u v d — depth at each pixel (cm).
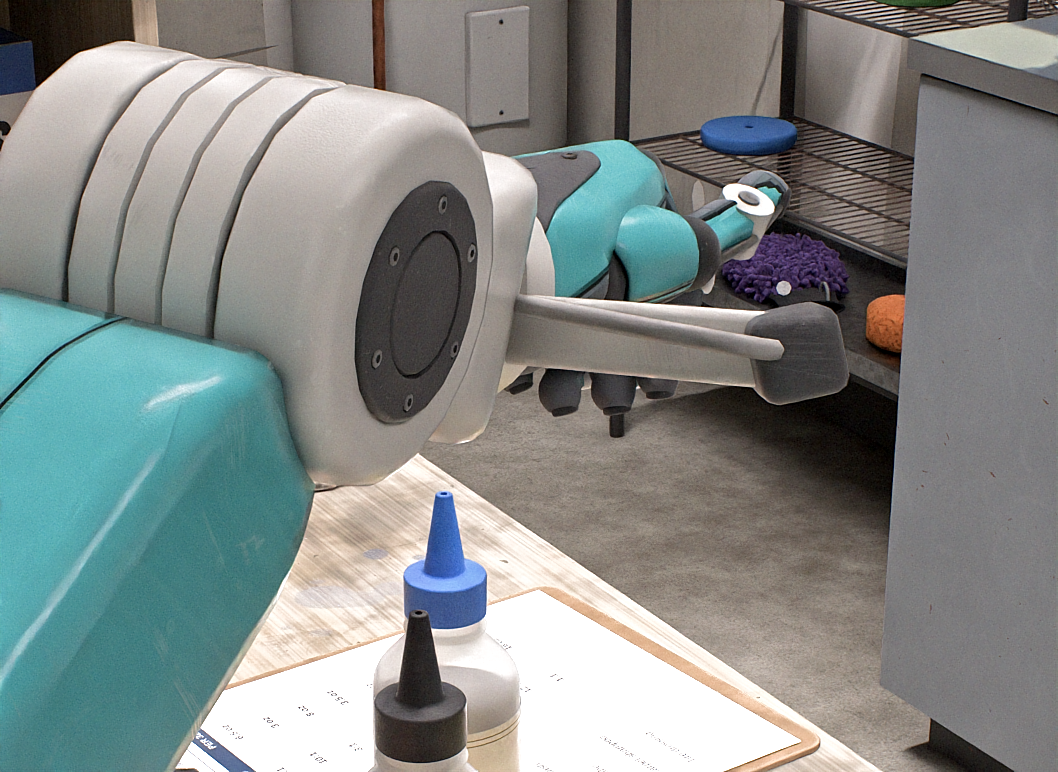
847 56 381.9
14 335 32.8
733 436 398.6
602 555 356.3
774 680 319.1
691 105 423.2
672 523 366.5
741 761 118.3
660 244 44.9
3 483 30.6
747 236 47.9
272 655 130.6
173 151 33.8
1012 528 268.6
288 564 34.3
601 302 39.7
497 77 419.4
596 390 48.9
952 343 271.3
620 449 394.2
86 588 29.9
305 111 33.9
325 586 138.5
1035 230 255.5
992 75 255.0
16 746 29.1
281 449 33.3
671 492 377.5
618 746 119.8
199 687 32.8
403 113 33.8
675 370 38.7
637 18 432.8
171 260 33.4
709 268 46.4
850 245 383.0
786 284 38.5
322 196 32.7
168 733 32.4
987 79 255.8
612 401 48.8
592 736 120.8
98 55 35.6
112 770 31.3
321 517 147.5
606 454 392.3
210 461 31.6
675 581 347.6
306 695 125.4
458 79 418.1
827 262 367.4
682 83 424.3
